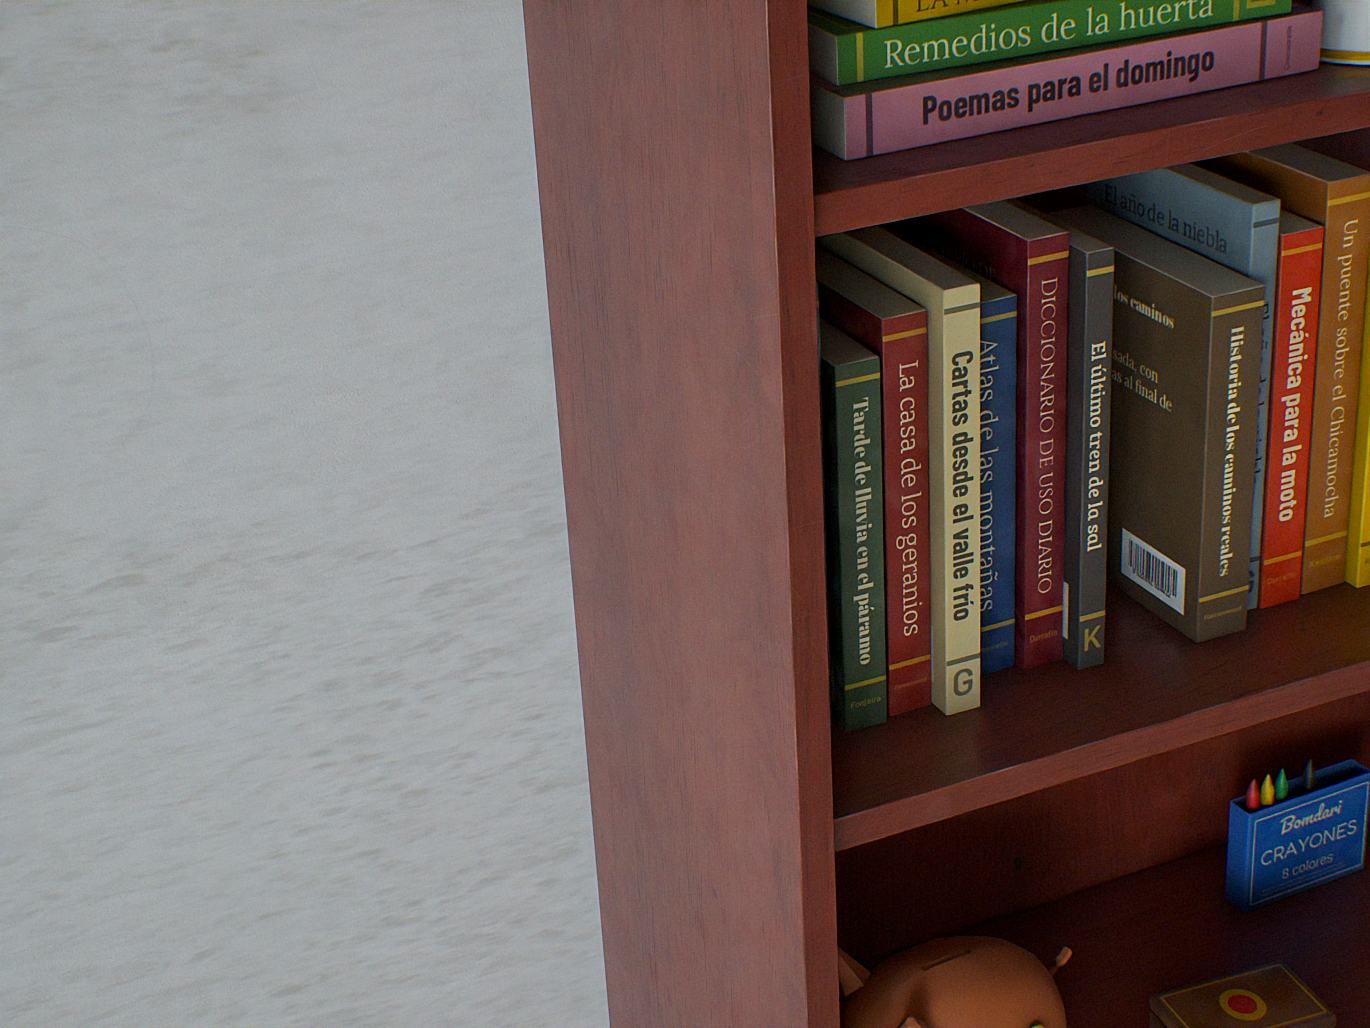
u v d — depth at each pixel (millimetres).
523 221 1198
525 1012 1393
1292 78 1058
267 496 1196
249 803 1260
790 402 955
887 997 1253
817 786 1038
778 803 1059
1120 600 1245
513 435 1242
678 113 987
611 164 1074
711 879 1170
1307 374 1178
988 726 1134
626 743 1249
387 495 1225
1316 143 1370
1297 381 1177
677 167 1001
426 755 1295
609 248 1102
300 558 1217
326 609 1235
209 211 1127
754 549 1017
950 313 1055
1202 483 1159
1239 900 1487
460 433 1229
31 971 1243
